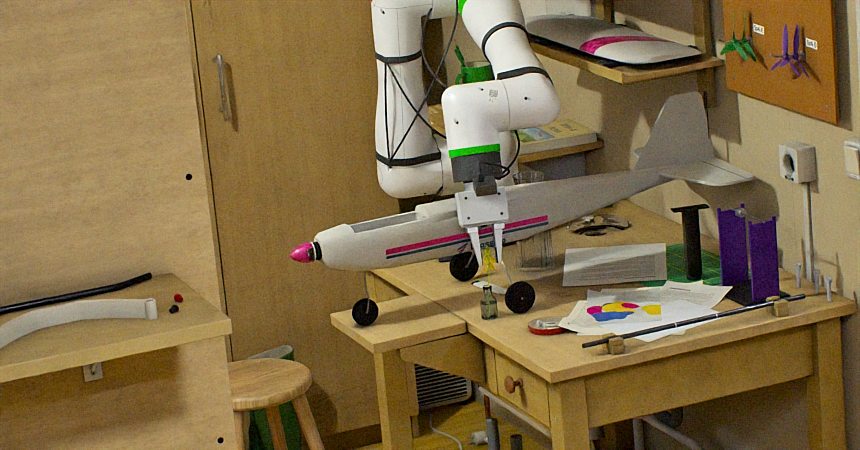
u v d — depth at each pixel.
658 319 4.833
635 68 5.109
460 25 6.466
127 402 3.184
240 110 6.187
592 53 5.185
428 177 5.370
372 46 6.289
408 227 4.935
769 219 5.123
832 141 4.830
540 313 4.947
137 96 3.101
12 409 3.125
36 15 3.028
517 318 4.930
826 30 4.711
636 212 5.600
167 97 3.117
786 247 5.079
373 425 6.580
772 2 4.880
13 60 3.029
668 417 5.520
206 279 3.190
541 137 5.764
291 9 6.182
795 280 5.004
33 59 3.038
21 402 3.128
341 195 6.345
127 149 3.111
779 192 5.063
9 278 3.087
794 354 4.870
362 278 6.419
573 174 5.895
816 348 4.869
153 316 2.979
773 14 4.885
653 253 5.266
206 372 3.219
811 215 4.959
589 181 5.095
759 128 5.090
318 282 6.372
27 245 3.087
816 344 4.866
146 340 2.918
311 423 5.798
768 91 4.961
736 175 5.069
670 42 5.239
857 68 4.694
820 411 4.901
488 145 4.887
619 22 5.597
